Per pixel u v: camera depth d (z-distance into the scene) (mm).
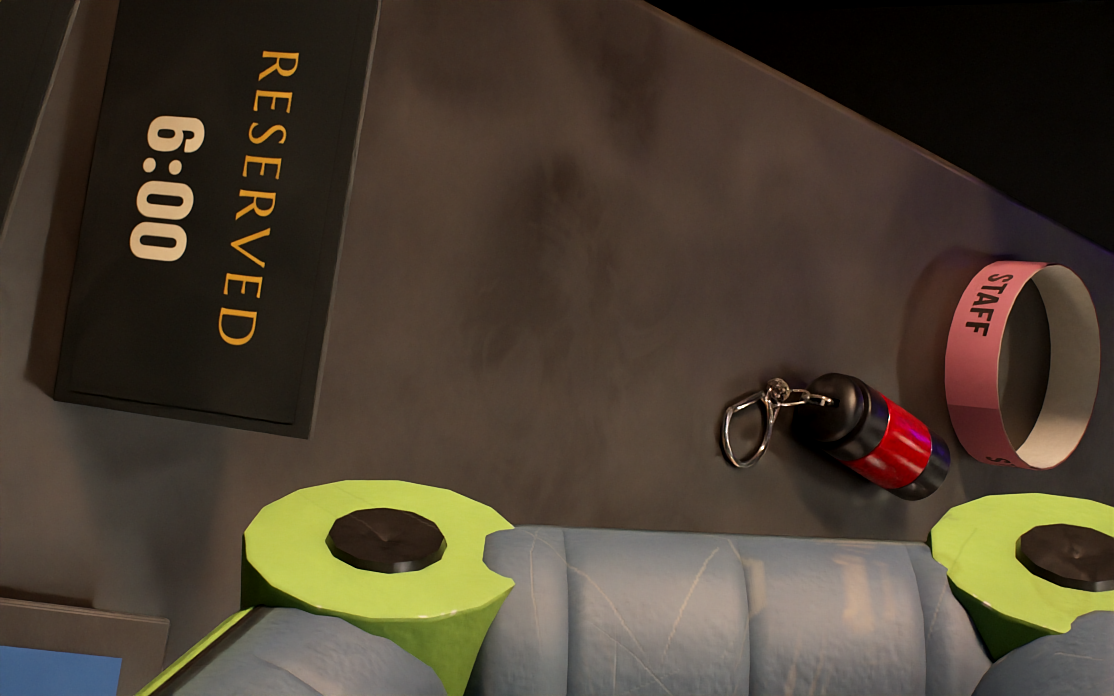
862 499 634
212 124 416
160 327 415
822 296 612
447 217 501
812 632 107
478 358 512
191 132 418
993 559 111
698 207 568
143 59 424
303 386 403
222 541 458
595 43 534
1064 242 713
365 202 482
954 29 1364
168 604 448
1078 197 1192
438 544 108
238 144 413
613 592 106
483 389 513
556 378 532
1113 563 111
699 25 1519
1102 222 1168
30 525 421
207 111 417
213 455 454
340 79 407
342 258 478
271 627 101
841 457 603
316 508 111
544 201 525
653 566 108
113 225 422
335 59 408
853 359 626
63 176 421
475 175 507
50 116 418
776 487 602
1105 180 1191
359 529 108
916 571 111
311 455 475
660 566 108
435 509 112
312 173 407
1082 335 701
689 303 568
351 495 113
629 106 545
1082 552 113
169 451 446
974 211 669
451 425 506
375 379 488
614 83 540
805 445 611
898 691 106
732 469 587
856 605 108
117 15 428
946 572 110
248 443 461
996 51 1326
